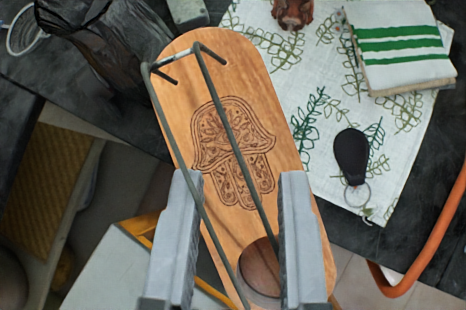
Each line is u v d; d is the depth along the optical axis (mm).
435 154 372
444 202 367
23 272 788
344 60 384
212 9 399
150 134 394
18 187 816
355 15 371
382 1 376
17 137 406
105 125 398
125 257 365
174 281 103
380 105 378
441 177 369
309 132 381
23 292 766
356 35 371
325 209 376
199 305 357
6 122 409
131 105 398
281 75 387
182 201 125
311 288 99
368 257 370
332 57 385
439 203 368
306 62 385
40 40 384
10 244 811
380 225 370
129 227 396
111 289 364
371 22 372
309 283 100
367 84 373
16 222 805
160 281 102
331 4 389
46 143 816
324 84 384
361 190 374
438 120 374
